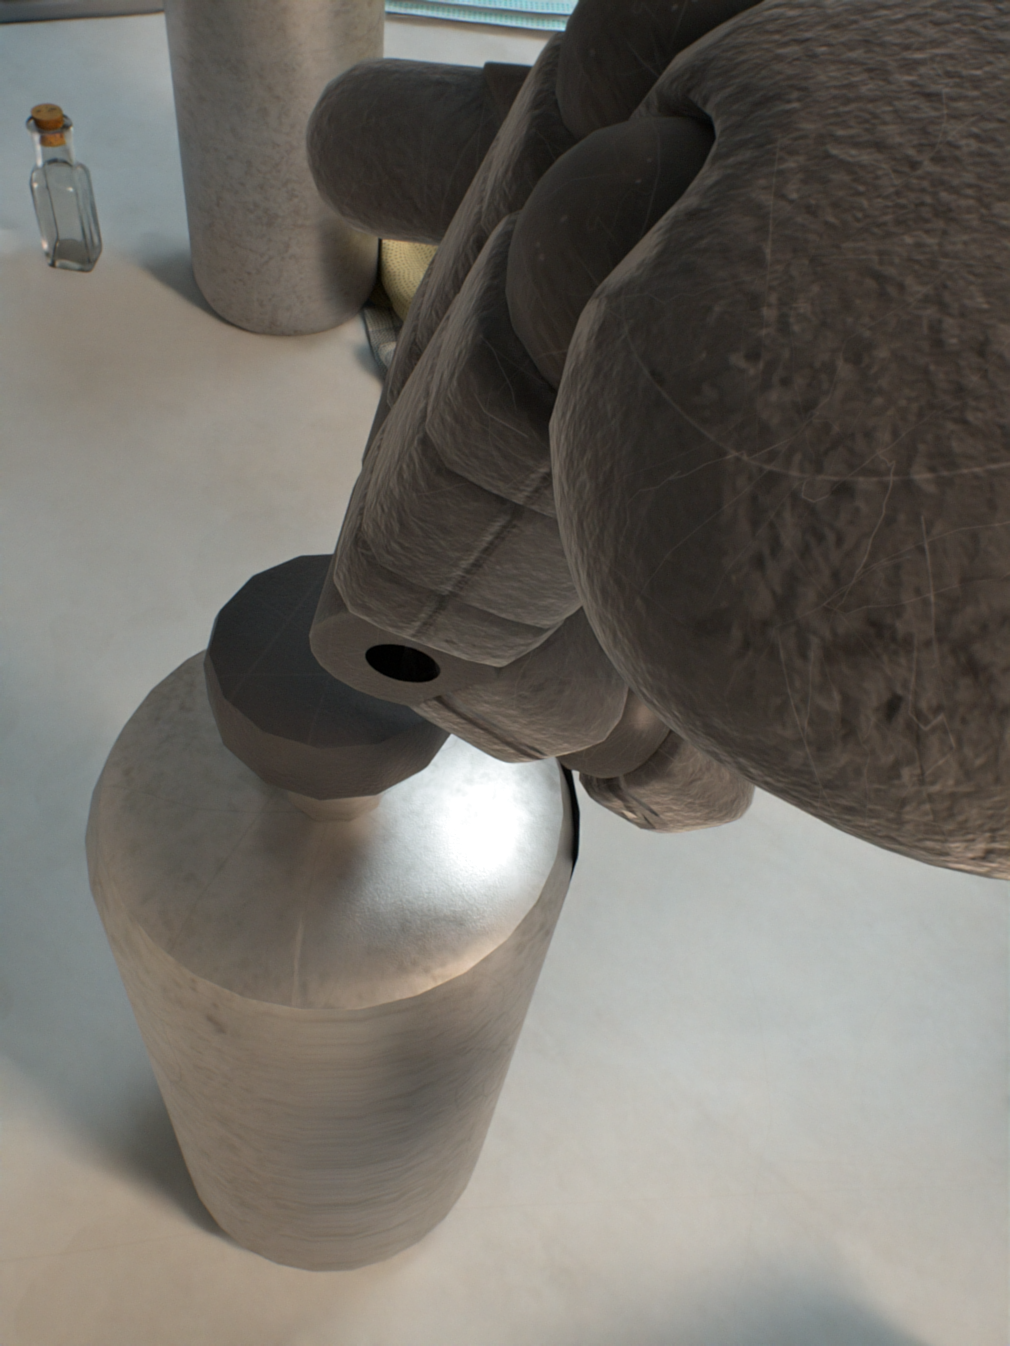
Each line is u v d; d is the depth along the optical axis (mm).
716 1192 320
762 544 55
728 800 124
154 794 180
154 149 575
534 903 180
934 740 53
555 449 67
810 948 365
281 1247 273
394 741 152
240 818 179
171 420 469
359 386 492
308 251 467
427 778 187
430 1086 196
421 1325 294
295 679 153
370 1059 175
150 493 445
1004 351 53
